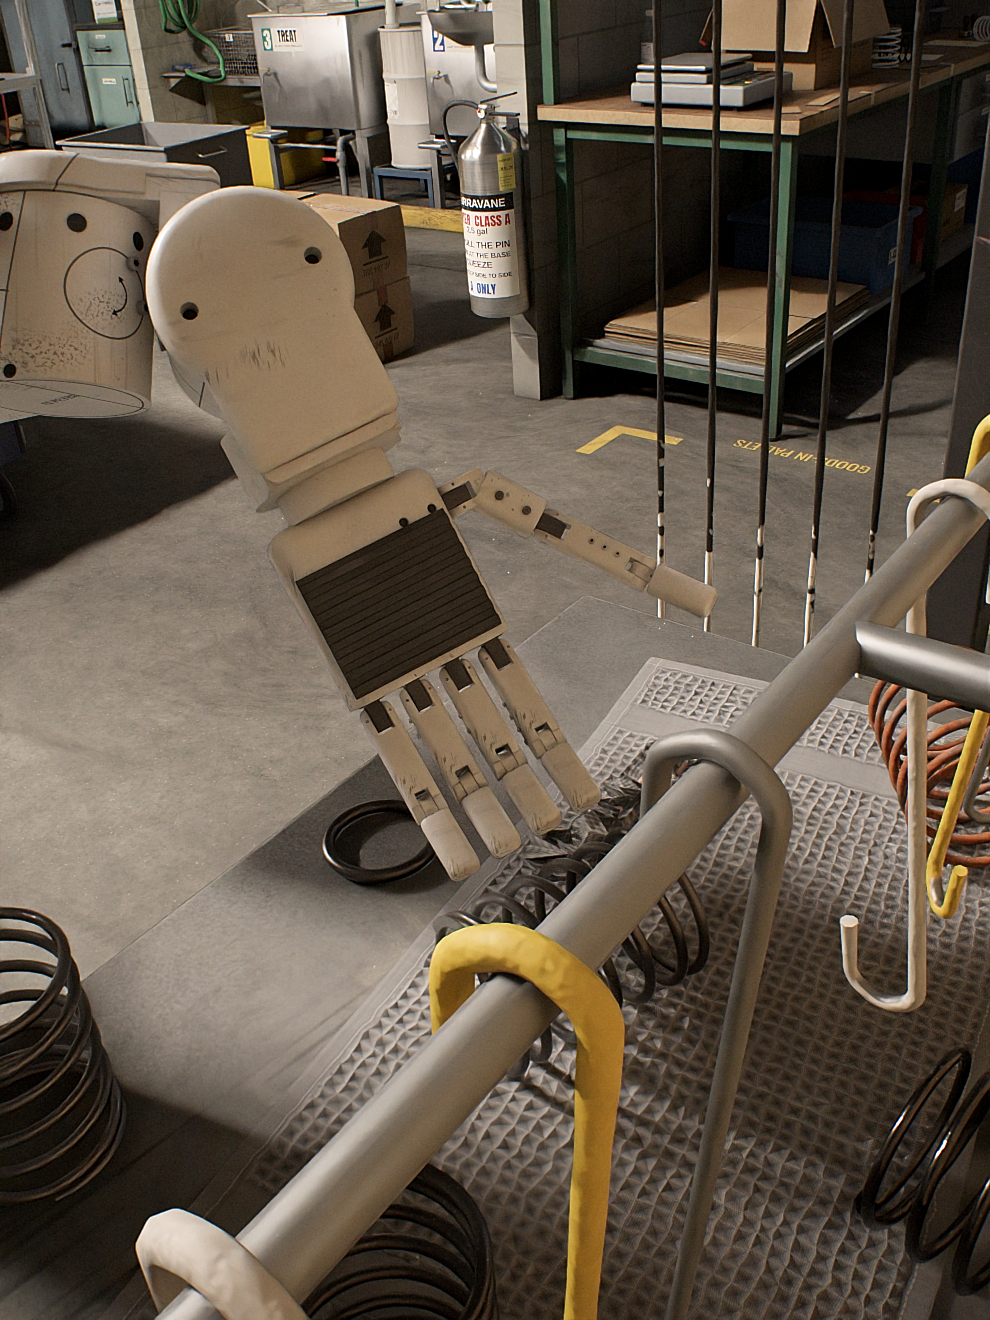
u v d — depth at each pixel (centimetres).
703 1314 46.2
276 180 669.0
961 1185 50.0
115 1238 50.8
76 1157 54.3
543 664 86.5
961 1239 42.3
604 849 57.8
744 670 84.2
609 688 83.4
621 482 325.2
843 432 344.7
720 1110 18.4
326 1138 54.1
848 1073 55.2
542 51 326.5
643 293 410.8
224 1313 9.5
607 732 78.6
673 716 79.6
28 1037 60.4
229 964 63.9
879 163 534.9
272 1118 55.2
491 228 337.5
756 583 87.1
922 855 25.1
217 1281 9.5
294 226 48.5
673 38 382.1
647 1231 49.3
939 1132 50.3
